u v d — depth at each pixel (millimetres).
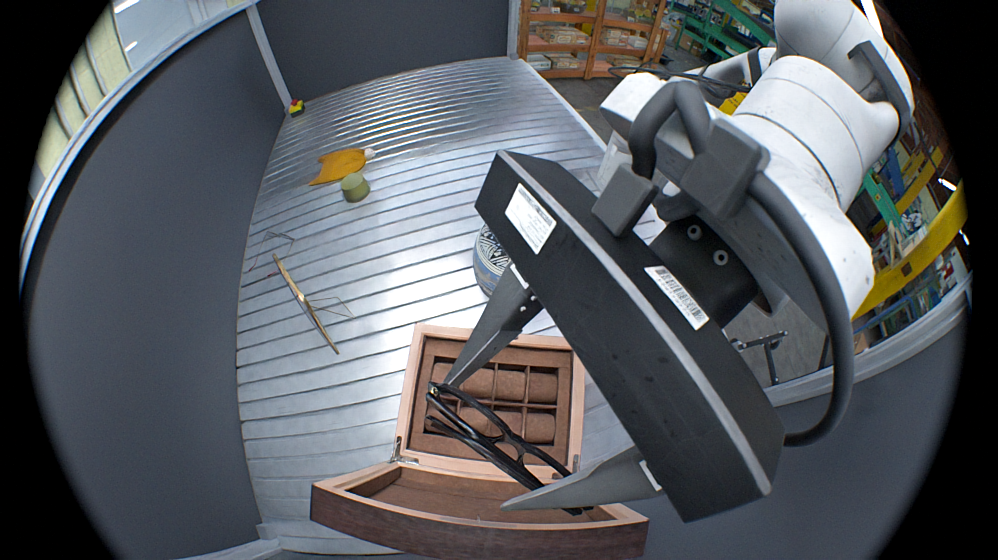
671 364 52
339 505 200
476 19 1113
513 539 194
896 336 130
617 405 63
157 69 230
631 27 2092
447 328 572
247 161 793
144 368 256
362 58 1117
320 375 592
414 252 746
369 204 834
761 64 202
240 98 703
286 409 546
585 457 525
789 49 69
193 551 138
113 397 146
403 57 1198
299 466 485
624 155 720
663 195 100
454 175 875
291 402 555
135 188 267
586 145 964
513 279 161
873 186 1352
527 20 1900
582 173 892
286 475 469
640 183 66
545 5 4798
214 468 346
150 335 297
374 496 291
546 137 976
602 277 66
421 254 743
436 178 869
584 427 556
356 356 618
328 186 865
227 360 549
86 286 126
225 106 613
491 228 101
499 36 1234
